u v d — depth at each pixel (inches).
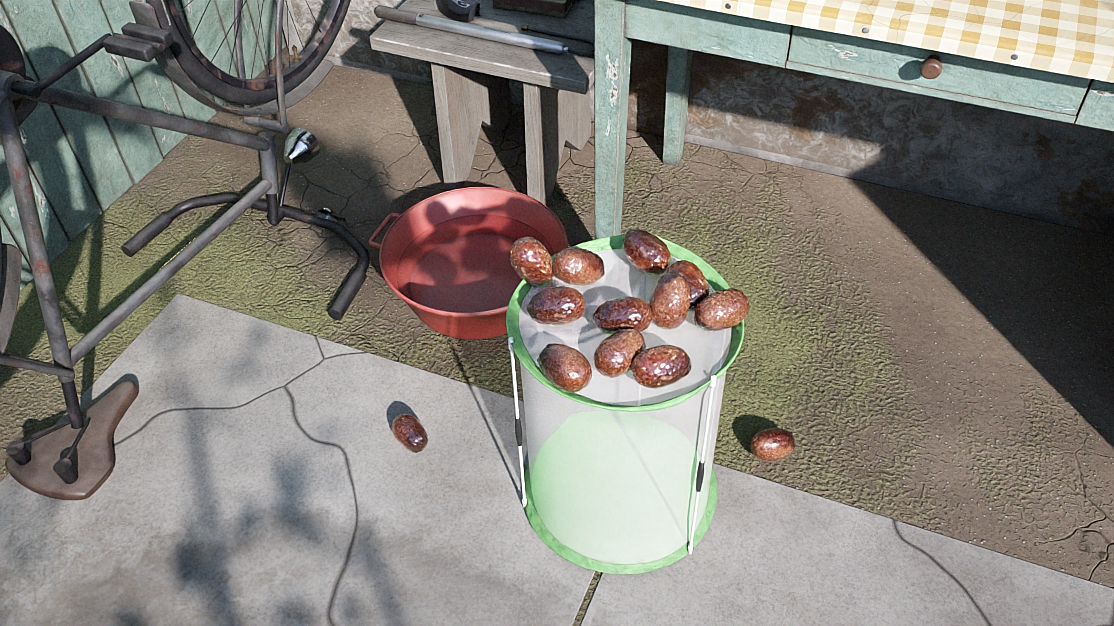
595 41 66.31
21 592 65.13
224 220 81.12
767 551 65.74
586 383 51.83
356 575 65.34
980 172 86.87
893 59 59.36
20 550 67.31
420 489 69.86
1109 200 83.90
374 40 82.42
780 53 62.01
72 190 86.05
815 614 62.58
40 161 82.03
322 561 66.13
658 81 93.37
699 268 57.28
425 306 75.28
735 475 69.95
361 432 73.47
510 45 80.87
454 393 75.81
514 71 78.91
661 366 51.37
